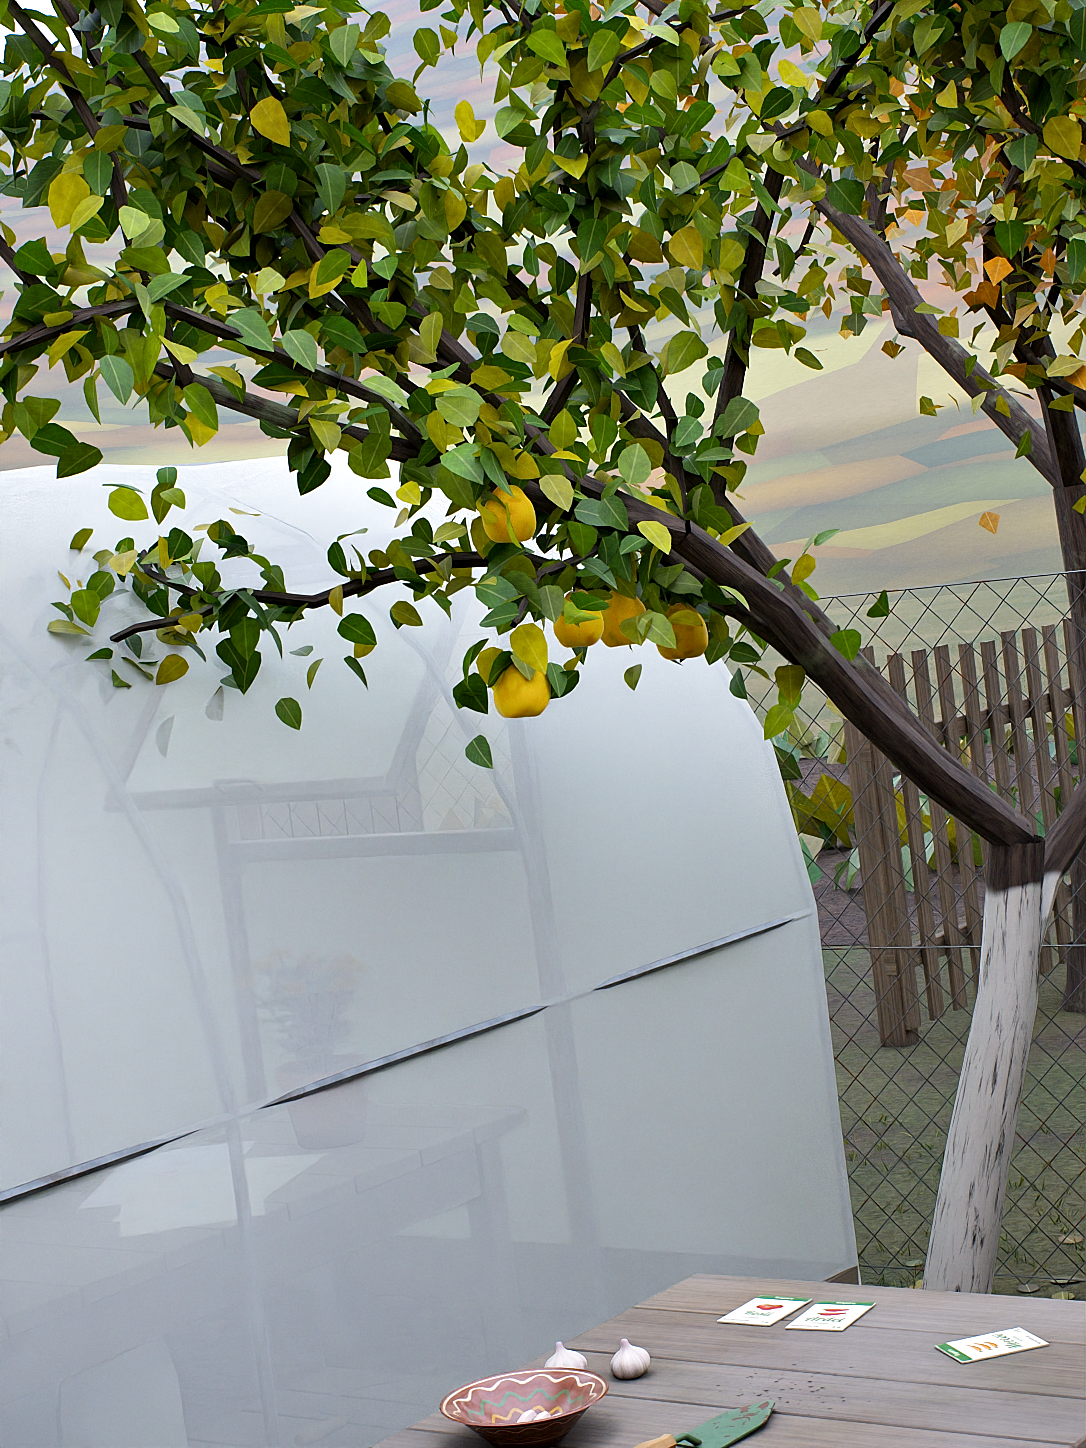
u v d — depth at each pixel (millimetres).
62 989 4116
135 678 4587
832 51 4784
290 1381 4386
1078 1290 6006
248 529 5263
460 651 5238
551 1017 5022
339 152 4236
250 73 4543
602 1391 3129
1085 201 4530
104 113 4156
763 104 4379
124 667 4600
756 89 4349
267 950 4475
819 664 4575
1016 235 4637
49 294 4201
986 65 4710
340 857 4681
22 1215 3971
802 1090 5725
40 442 3991
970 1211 5001
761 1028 5632
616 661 5622
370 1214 4592
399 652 5104
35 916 4117
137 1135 4158
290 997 4492
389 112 4425
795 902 5755
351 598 5185
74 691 4438
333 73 4259
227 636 4867
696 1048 5444
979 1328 3355
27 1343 3964
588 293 4487
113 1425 4088
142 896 4281
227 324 3968
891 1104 8118
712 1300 3620
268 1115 4387
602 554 4259
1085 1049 8571
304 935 4560
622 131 4454
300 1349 4414
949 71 4590
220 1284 4277
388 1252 4622
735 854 5636
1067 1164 7138
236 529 5247
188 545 4664
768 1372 3283
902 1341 3339
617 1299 5127
